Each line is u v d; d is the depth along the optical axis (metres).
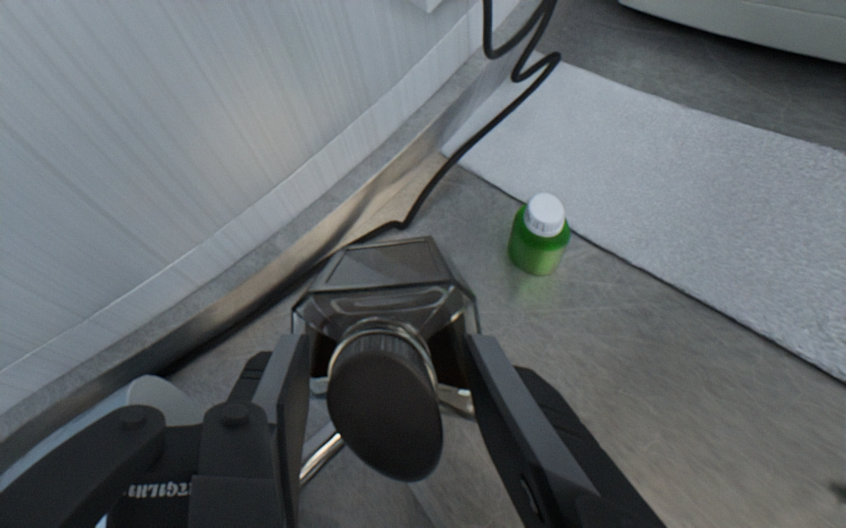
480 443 0.273
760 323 0.271
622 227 0.306
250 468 0.069
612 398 0.269
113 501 0.070
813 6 0.309
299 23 0.281
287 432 0.086
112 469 0.071
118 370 0.346
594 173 0.333
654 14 0.374
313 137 0.336
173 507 0.075
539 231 0.273
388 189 0.392
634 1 0.381
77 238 0.282
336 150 0.357
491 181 0.366
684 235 0.296
